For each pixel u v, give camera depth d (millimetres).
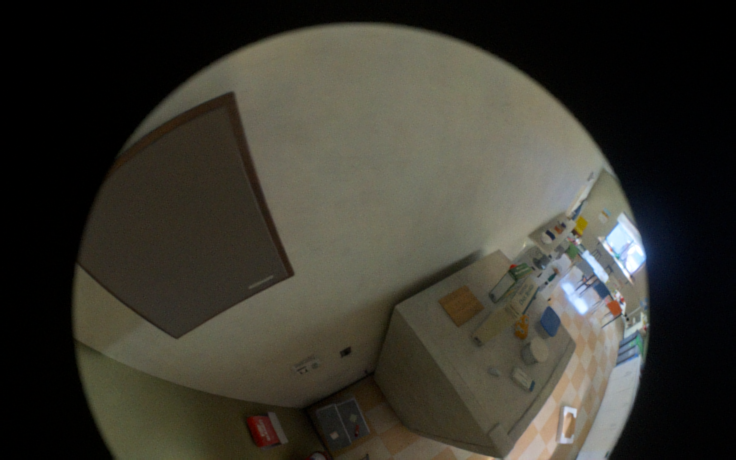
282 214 316
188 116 74
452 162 389
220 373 600
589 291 2978
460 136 324
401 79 180
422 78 183
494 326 588
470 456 1745
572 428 1600
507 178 544
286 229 347
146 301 173
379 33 96
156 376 399
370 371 2144
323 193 325
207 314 264
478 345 708
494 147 386
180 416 423
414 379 981
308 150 243
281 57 100
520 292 503
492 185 542
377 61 143
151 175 89
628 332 2063
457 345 714
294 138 216
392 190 394
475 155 393
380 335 1218
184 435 391
